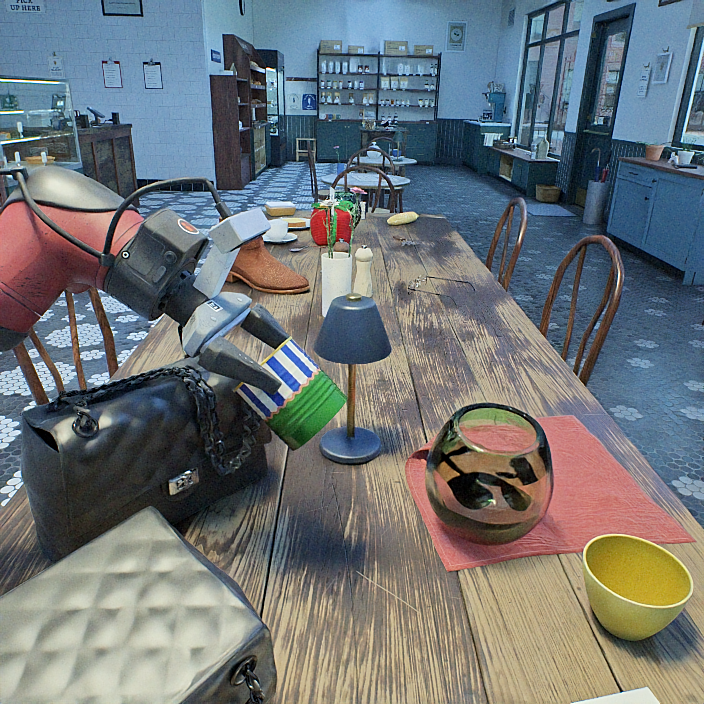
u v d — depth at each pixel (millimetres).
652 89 5846
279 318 1445
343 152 12144
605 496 813
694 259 4490
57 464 603
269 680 473
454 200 8124
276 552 705
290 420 593
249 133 9133
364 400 1064
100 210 572
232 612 458
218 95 8022
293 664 567
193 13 7494
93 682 406
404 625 612
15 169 561
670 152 5500
